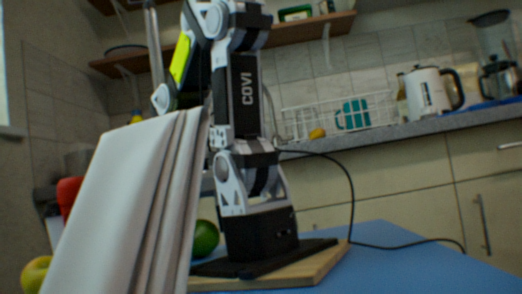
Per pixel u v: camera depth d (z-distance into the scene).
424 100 1.442
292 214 0.553
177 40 1.623
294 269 0.465
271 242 0.514
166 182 0.364
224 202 0.563
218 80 0.558
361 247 0.588
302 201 1.134
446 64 1.715
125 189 0.363
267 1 1.805
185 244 0.332
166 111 0.684
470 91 1.516
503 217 1.087
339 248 0.543
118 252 0.315
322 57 1.758
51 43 1.408
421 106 1.448
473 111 1.081
